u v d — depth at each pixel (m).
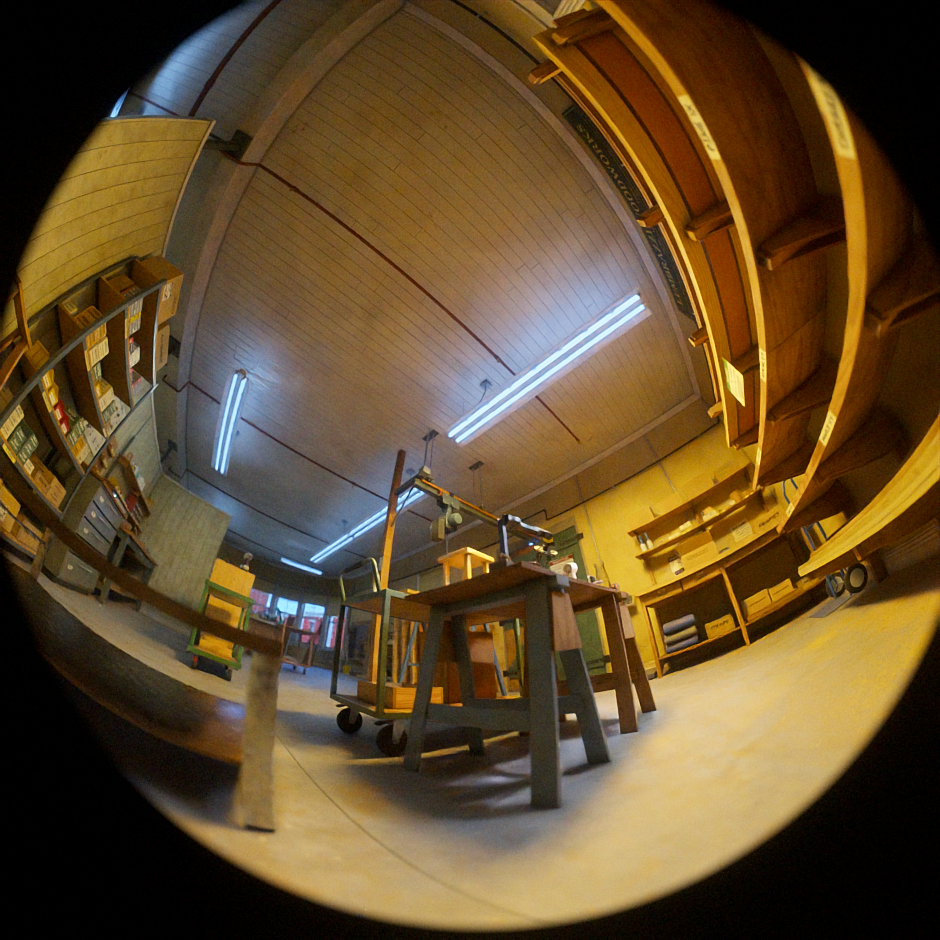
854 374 0.307
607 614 1.184
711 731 0.393
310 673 3.507
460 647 1.050
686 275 1.133
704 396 3.258
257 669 0.311
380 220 1.947
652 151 0.521
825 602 0.890
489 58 0.909
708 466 2.933
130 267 0.749
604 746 0.514
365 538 6.015
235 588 2.115
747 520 2.256
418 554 6.340
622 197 1.696
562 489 4.526
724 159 0.287
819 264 0.398
